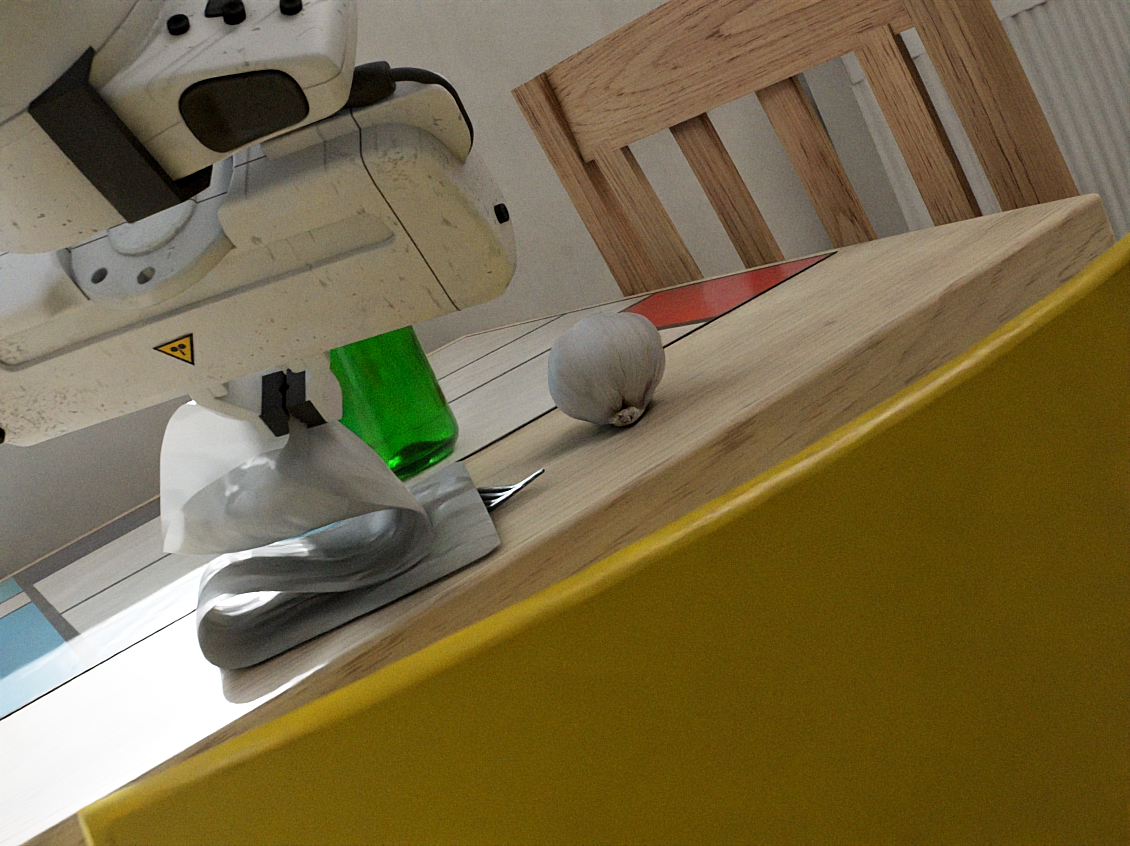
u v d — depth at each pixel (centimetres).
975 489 18.6
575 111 97.0
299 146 37.6
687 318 74.5
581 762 16.2
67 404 43.2
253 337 41.9
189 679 45.7
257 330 41.7
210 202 39.0
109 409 43.7
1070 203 58.7
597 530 44.9
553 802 16.1
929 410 17.8
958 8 68.6
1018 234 57.1
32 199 32.5
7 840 36.2
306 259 39.8
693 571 16.4
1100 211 58.2
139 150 31.8
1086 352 19.7
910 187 141.6
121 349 41.5
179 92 31.8
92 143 31.3
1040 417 19.2
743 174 143.2
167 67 31.6
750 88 81.6
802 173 84.0
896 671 18.3
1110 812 22.0
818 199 84.3
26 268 38.7
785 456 48.7
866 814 18.5
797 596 17.2
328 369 44.9
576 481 49.2
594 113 95.1
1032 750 20.3
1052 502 19.6
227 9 32.2
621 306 92.8
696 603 16.5
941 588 18.5
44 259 38.7
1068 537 20.0
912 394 18.2
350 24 33.8
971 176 146.4
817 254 77.2
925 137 75.4
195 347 41.9
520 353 92.2
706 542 16.4
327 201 37.6
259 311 41.0
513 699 15.7
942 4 69.2
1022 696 19.9
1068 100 156.1
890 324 51.6
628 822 16.6
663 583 16.2
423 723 15.3
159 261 38.2
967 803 19.6
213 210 38.7
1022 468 19.1
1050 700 20.4
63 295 38.7
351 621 44.0
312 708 15.3
